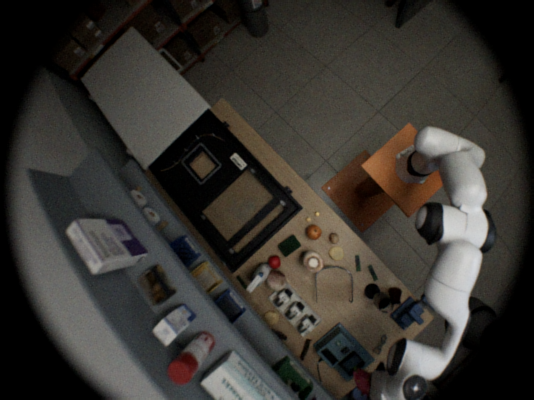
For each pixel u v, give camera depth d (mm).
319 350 975
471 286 490
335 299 1066
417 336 1765
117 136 1629
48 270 522
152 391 510
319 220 1120
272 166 1184
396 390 508
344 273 1075
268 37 2278
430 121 1960
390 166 1111
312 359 1045
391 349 623
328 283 1079
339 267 1040
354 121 2055
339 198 1981
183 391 567
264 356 852
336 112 2087
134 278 741
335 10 2217
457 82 1962
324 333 1053
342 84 2111
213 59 2333
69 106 1286
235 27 2278
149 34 1783
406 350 570
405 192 1087
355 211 1951
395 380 533
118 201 783
